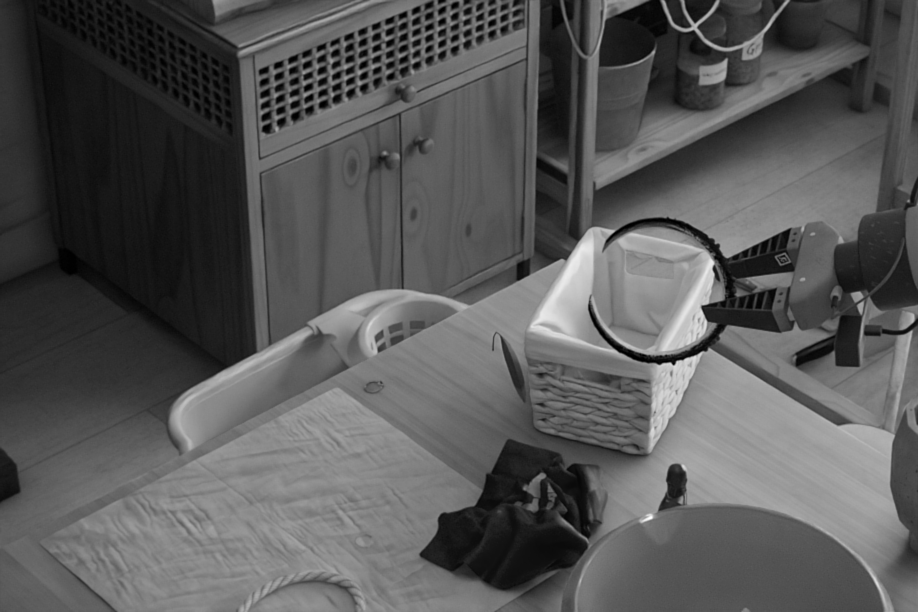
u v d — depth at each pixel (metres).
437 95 3.674
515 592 2.295
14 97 3.836
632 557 2.196
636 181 4.383
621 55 4.225
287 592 2.277
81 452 3.610
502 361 2.622
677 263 2.585
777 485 2.462
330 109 3.502
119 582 2.274
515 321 2.689
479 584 2.302
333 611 2.257
